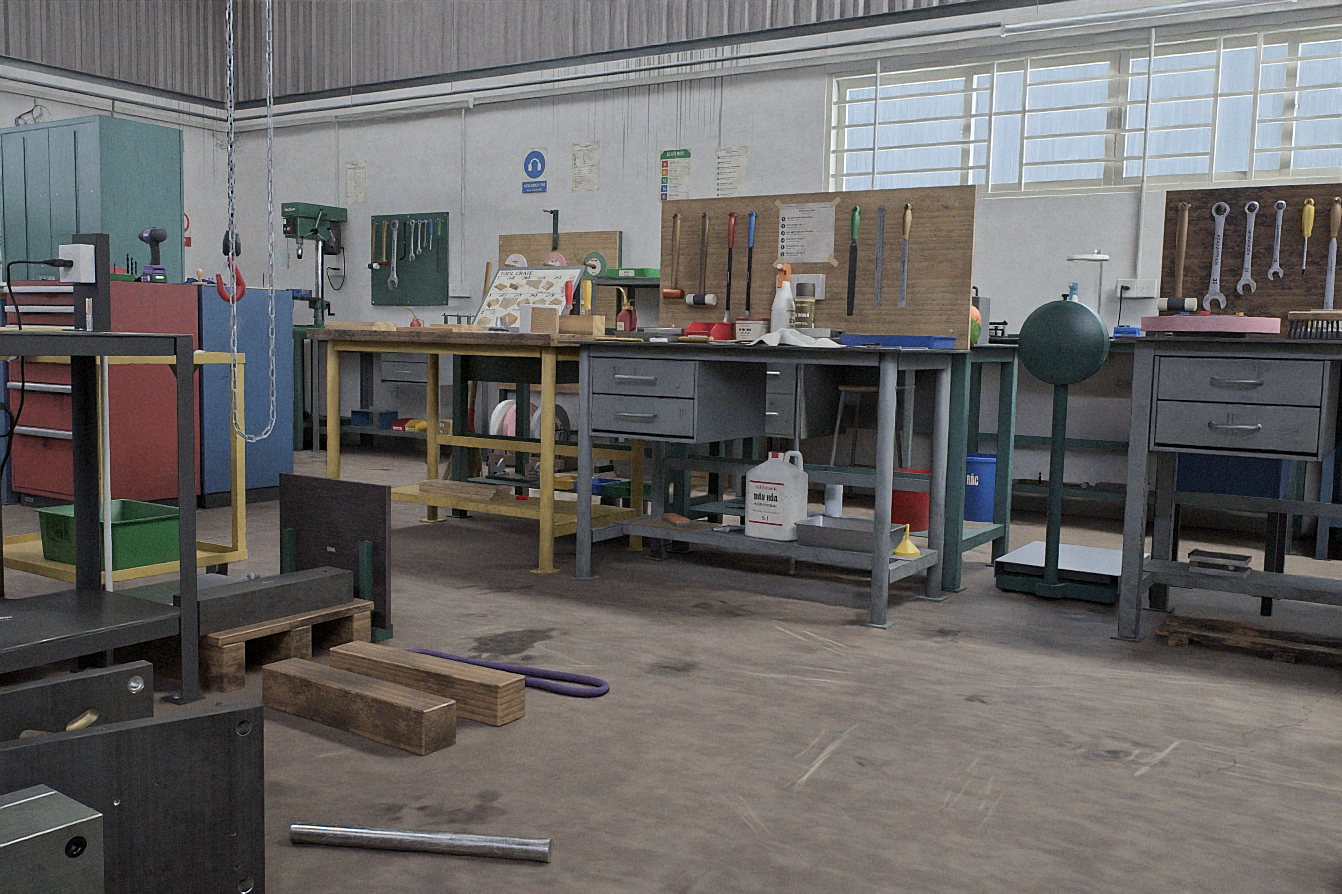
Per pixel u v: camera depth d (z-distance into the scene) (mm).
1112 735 2492
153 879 1595
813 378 5987
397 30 8198
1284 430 3064
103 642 2399
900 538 3765
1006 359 4213
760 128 6551
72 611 2534
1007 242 5854
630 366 3804
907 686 2814
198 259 8847
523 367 5022
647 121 6950
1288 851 1933
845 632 3324
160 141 5802
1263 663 3097
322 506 3173
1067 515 5743
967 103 5967
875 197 3883
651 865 1827
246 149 8904
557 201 7348
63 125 5688
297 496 3225
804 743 2398
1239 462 3674
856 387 5794
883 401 3340
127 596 2686
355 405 8451
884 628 3368
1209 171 5351
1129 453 3274
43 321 5031
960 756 2343
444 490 4759
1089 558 3992
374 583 3084
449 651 3029
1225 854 1916
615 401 3845
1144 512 3279
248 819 1667
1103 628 3442
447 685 2518
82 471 2746
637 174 7013
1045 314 3679
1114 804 2115
